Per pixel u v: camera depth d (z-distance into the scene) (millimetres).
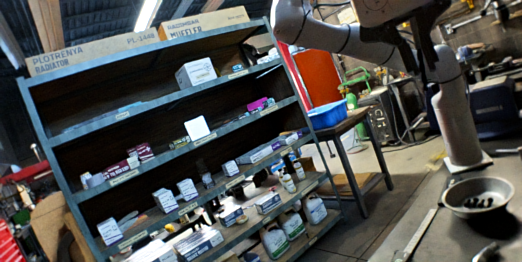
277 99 2583
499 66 1172
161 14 7585
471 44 3201
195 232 2023
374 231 2113
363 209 2335
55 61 1413
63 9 5083
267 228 2125
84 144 1841
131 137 2034
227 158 2442
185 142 1808
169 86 2263
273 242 2081
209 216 2282
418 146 3370
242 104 2616
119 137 1985
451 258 437
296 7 564
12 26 4698
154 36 1775
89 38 6827
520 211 455
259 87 2715
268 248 2072
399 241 551
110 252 1406
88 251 3409
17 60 5065
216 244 1836
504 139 732
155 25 5263
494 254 388
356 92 4887
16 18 4592
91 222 1777
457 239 472
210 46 2389
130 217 1763
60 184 1330
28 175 3502
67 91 1776
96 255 1362
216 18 2135
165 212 1663
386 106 3654
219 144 2424
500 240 418
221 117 2477
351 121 2364
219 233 1861
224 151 2438
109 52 1595
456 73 661
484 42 3075
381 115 3671
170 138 2199
